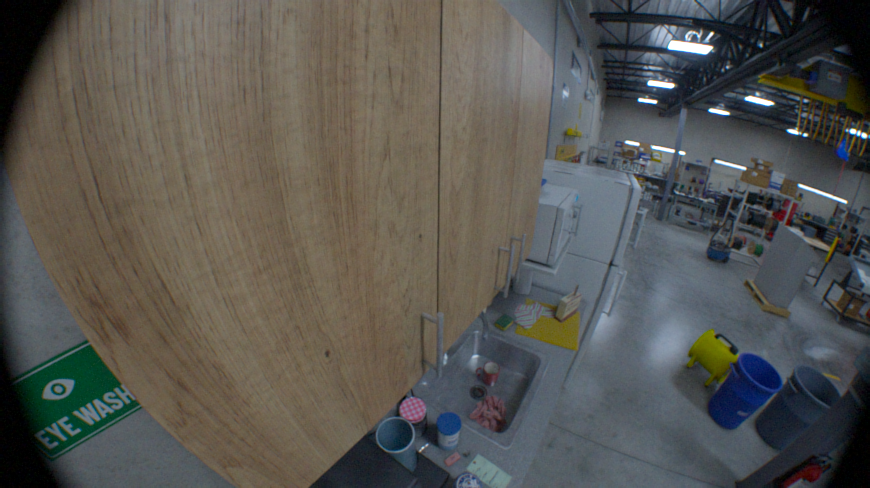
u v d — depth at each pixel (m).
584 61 3.061
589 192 1.324
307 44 0.174
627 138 8.940
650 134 8.341
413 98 0.296
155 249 0.126
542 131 0.790
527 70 0.569
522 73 0.548
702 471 1.063
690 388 1.698
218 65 0.128
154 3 0.078
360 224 0.286
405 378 0.464
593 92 4.612
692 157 7.637
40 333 0.150
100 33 0.061
